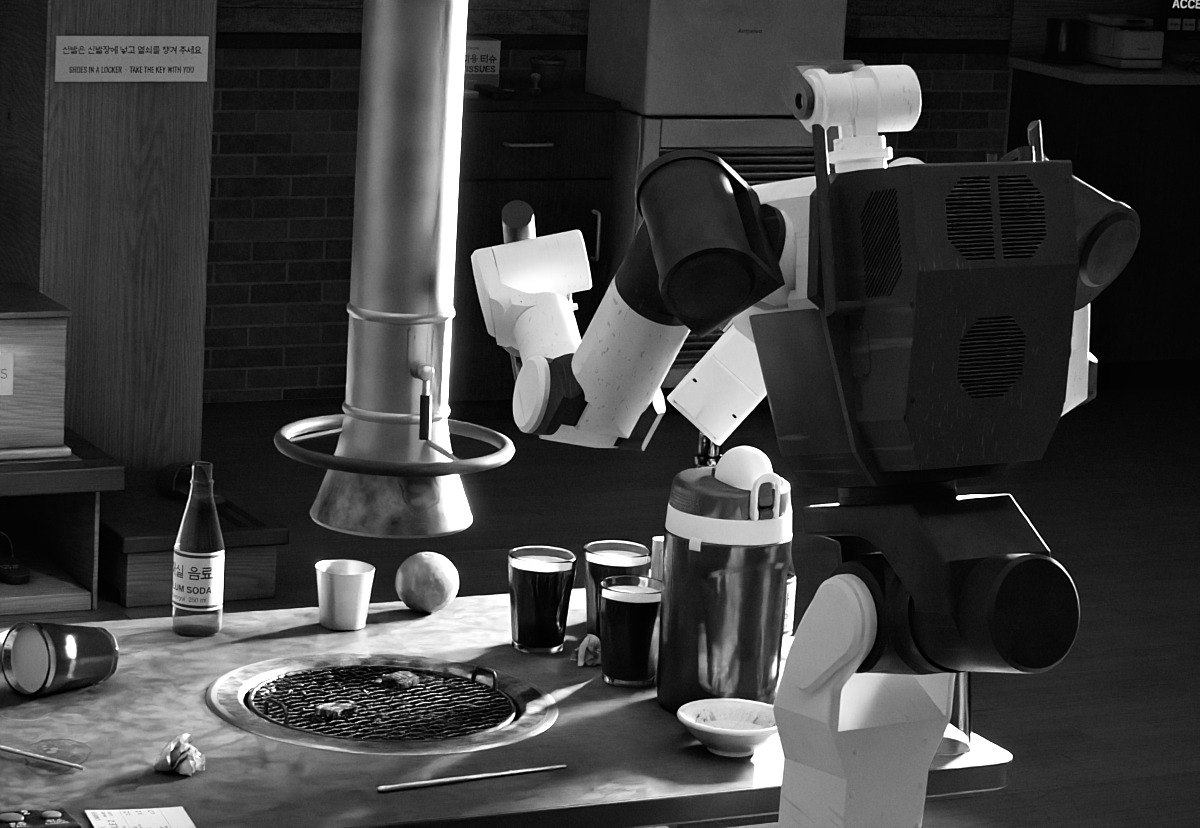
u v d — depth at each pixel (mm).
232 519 7154
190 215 7501
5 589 6956
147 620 4230
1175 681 6919
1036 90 9752
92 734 3768
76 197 7378
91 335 7456
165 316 7523
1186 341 9870
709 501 3901
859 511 3437
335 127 8999
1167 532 8187
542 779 3708
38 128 7349
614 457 8641
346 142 9022
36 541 7292
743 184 3411
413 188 3783
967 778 3843
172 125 7441
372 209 3798
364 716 3898
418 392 3833
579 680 4085
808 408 3424
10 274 7562
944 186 3301
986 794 6131
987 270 3325
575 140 8874
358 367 3840
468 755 3776
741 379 3953
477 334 8863
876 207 3329
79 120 7346
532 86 9121
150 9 7365
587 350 3461
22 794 3555
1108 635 7239
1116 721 6622
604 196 8944
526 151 8819
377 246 3801
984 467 3458
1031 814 6036
